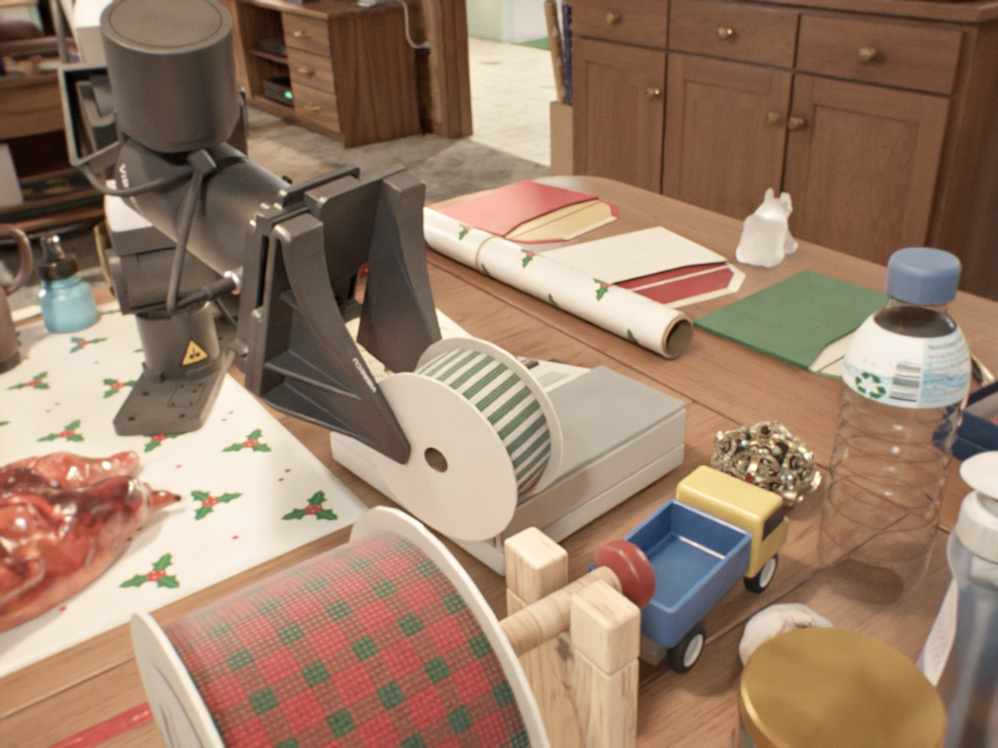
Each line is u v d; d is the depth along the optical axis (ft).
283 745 0.639
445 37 14.133
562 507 1.971
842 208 7.645
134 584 1.956
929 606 1.818
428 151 14.237
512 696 0.714
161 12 1.417
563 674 0.919
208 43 1.379
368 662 0.686
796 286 3.145
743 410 2.482
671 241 3.554
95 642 1.814
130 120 1.446
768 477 2.013
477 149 14.243
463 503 1.460
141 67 1.364
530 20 22.909
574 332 2.928
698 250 3.463
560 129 10.614
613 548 0.931
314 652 0.684
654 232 3.647
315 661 0.679
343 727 0.656
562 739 0.965
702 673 1.689
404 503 1.552
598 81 9.511
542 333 2.930
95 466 2.134
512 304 3.142
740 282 3.224
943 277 1.520
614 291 2.861
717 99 8.352
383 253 1.540
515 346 2.858
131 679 1.726
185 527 2.122
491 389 1.405
